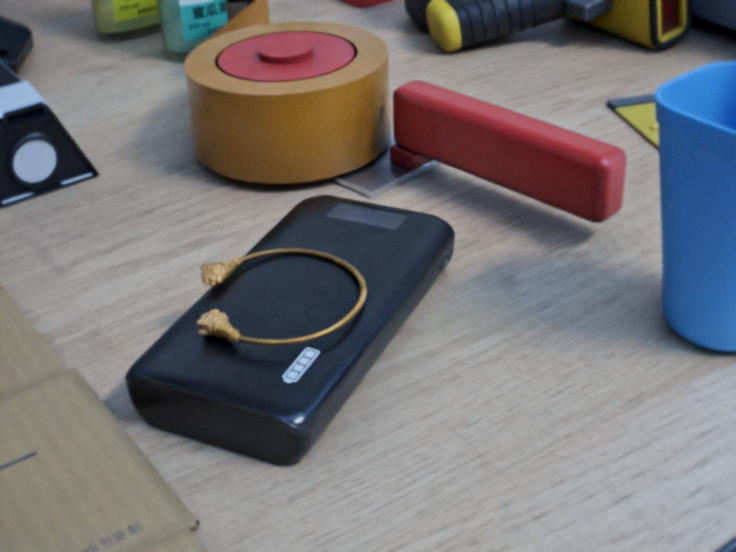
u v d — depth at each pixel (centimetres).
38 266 50.1
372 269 44.1
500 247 49.9
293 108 52.7
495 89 65.6
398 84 66.8
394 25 76.2
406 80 67.3
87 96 67.6
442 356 43.0
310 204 49.1
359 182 55.0
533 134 49.4
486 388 41.2
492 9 69.6
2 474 36.7
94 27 79.1
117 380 42.5
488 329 44.4
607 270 47.9
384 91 56.2
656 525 34.7
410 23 76.4
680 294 41.8
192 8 69.6
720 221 38.6
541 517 35.3
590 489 36.3
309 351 39.5
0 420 39.2
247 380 38.1
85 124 63.8
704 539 34.0
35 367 41.9
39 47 76.1
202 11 70.0
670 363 42.0
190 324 41.4
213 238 51.6
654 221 51.4
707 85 41.9
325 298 42.4
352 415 40.2
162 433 39.6
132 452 37.6
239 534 35.2
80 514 34.9
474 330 44.4
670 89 40.3
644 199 53.3
